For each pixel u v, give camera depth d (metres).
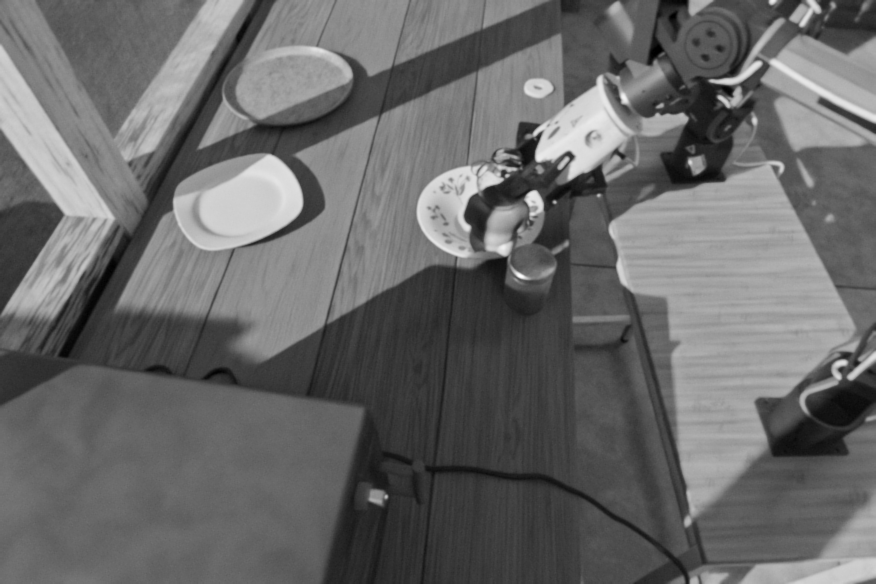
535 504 0.717
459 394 0.804
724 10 0.486
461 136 1.123
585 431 1.673
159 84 1.159
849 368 0.597
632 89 0.586
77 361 0.495
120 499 0.426
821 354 0.826
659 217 0.982
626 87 0.590
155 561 0.401
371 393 0.805
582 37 2.879
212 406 0.470
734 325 0.855
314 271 0.929
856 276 2.005
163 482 0.434
